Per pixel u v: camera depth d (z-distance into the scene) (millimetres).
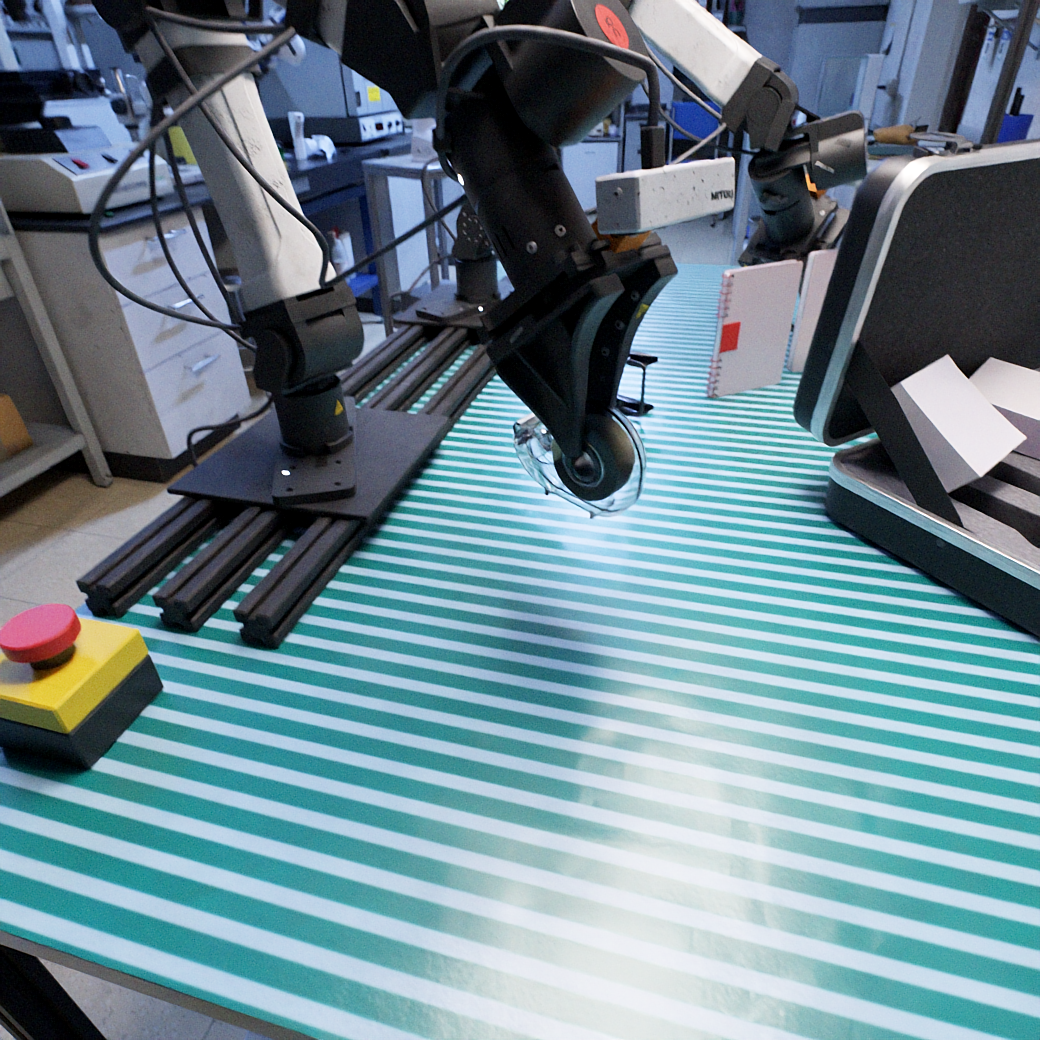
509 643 493
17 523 2111
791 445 730
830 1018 297
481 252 998
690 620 508
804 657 474
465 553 585
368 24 379
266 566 577
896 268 512
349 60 404
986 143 1108
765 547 581
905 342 573
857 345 539
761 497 646
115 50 5639
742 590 535
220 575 528
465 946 325
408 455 656
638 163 5580
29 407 2258
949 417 536
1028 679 453
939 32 2799
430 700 451
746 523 611
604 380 445
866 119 3085
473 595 539
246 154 523
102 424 2212
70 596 1809
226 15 508
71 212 1896
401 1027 299
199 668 481
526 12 348
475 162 392
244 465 648
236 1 510
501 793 393
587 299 381
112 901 347
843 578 544
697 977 312
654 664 473
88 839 376
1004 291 605
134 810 390
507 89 363
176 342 2163
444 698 452
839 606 517
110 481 2282
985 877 346
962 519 516
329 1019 302
